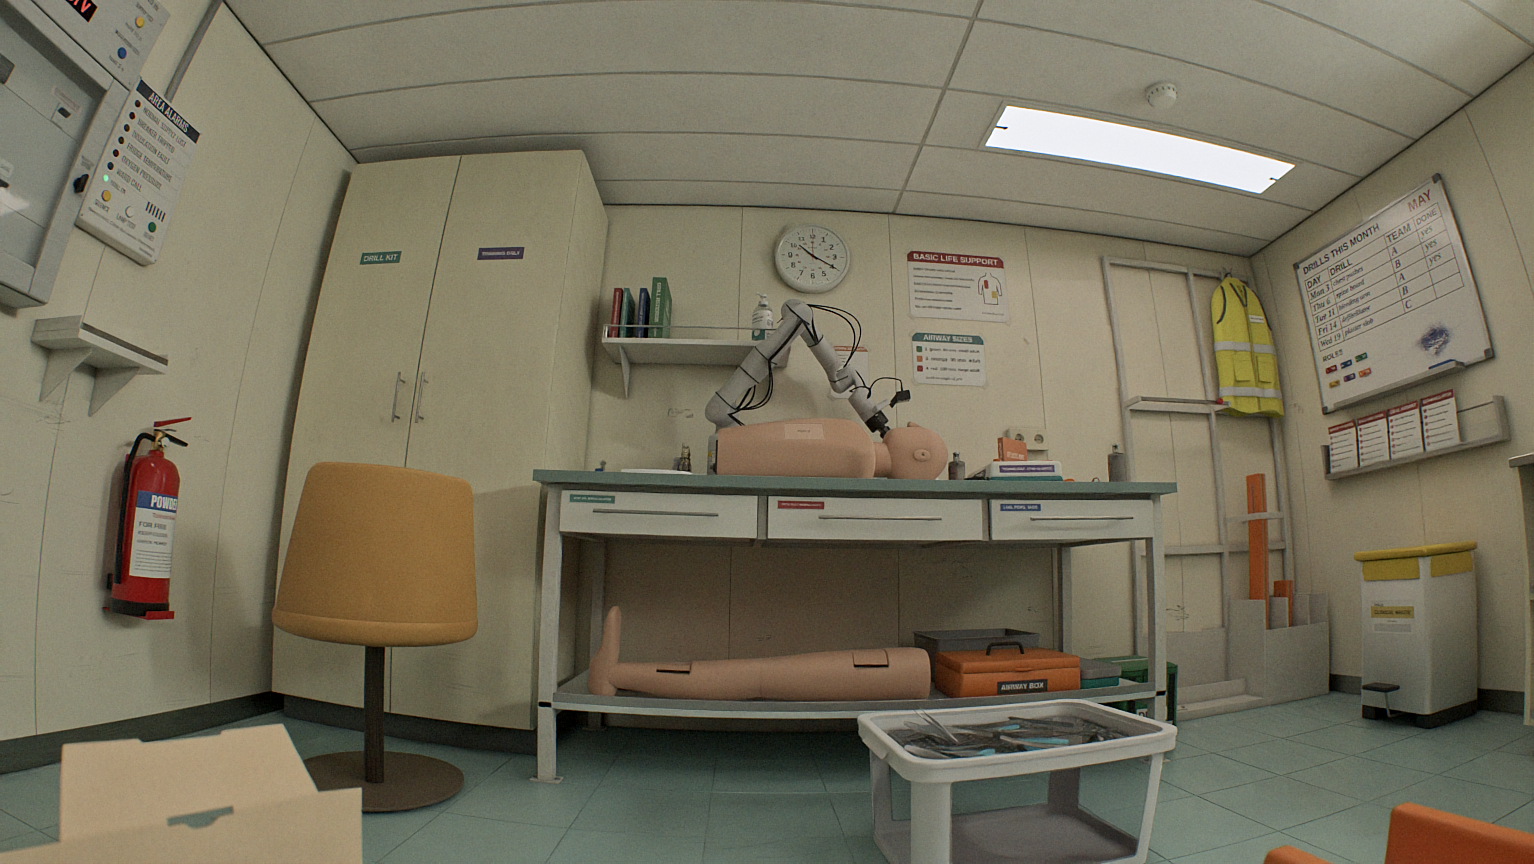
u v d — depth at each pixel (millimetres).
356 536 1178
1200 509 2385
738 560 2277
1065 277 2574
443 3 1453
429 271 1936
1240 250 2608
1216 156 1971
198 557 1432
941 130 2040
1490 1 964
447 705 1661
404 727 1696
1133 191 2275
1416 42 1212
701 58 1745
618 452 2341
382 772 1275
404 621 1217
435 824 1129
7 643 789
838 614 2251
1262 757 1438
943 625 2255
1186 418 2466
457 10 1492
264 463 1743
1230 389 2391
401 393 1847
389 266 1936
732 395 2143
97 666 1033
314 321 1886
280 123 1648
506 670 1693
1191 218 2407
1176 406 2448
